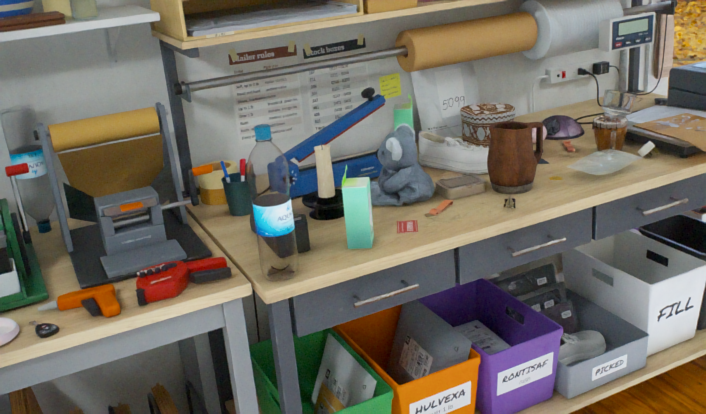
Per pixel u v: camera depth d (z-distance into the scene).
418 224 1.902
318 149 1.965
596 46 2.560
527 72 2.762
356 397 2.131
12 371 1.513
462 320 2.627
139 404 2.430
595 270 2.837
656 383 2.667
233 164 2.172
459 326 2.532
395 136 2.005
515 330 2.454
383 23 2.447
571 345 2.486
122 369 2.371
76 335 1.526
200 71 2.223
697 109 2.462
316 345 2.394
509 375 2.209
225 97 2.278
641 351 2.417
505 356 2.165
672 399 2.578
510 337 2.484
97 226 2.024
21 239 1.714
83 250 1.878
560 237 2.021
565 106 2.839
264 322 2.554
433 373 2.081
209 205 2.152
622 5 2.877
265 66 2.307
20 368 1.518
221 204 2.149
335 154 2.500
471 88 2.586
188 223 2.035
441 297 2.569
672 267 2.620
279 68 2.121
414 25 2.500
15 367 1.513
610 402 2.589
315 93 2.406
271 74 2.109
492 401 2.217
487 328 2.532
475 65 2.652
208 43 1.857
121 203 1.784
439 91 2.532
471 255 1.899
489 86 2.703
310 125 2.430
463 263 1.895
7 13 1.814
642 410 2.536
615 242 2.844
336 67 2.414
